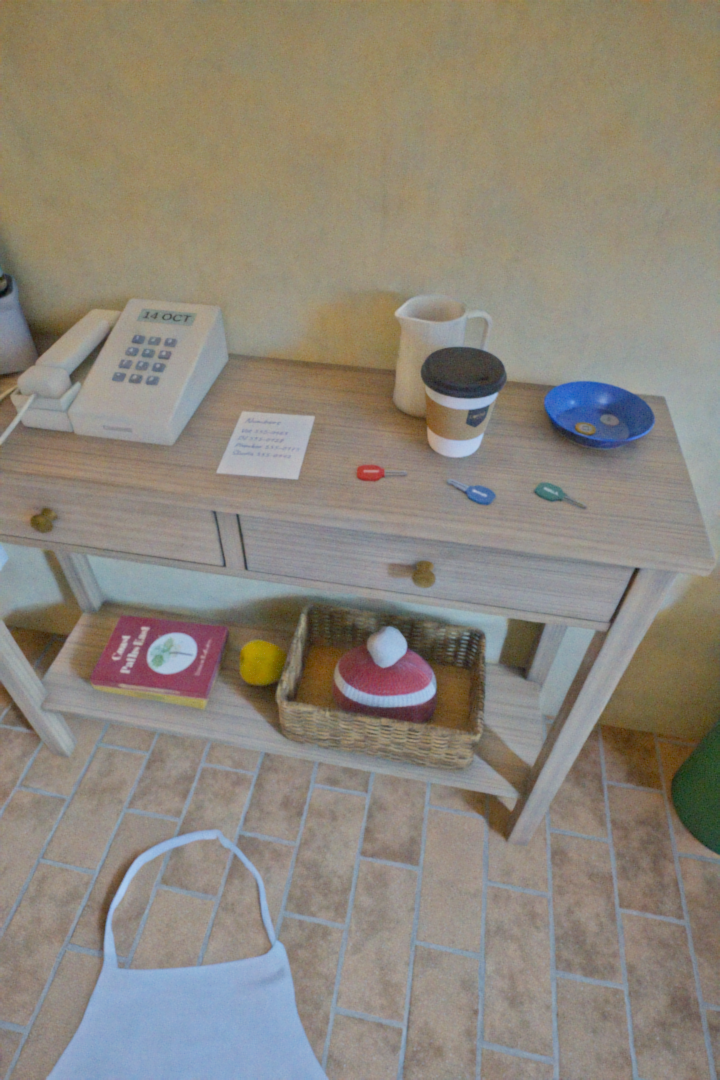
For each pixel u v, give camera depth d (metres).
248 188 0.724
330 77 0.636
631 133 0.621
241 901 1.098
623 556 0.608
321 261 0.767
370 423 0.752
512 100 0.621
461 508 0.644
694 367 0.771
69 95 0.692
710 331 0.738
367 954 1.043
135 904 1.094
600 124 0.621
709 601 1.037
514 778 1.064
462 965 1.032
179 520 0.718
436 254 0.736
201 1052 0.951
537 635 1.136
